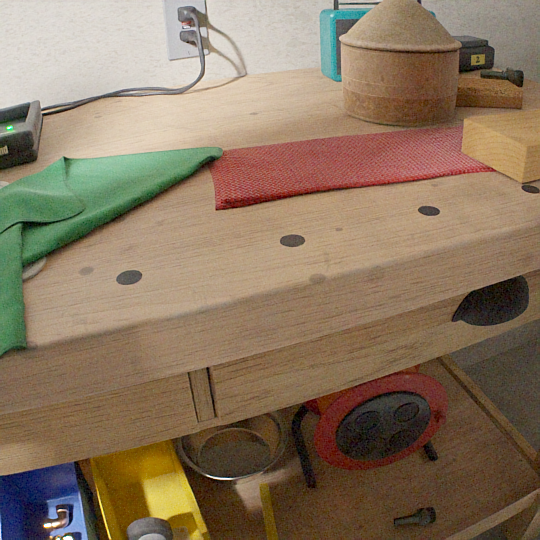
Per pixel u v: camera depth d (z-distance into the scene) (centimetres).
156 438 45.7
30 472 87.0
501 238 40.2
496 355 156.6
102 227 43.8
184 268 37.8
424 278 39.1
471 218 42.1
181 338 34.3
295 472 98.1
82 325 32.7
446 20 97.1
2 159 57.7
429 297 40.3
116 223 44.3
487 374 150.0
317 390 49.5
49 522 84.8
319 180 48.6
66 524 86.0
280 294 35.3
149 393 42.9
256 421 106.3
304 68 93.2
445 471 95.0
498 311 49.7
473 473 93.7
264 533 86.7
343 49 63.1
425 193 46.3
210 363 36.1
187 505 91.8
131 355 33.6
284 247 39.5
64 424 41.6
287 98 74.7
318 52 92.5
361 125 63.0
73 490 92.4
